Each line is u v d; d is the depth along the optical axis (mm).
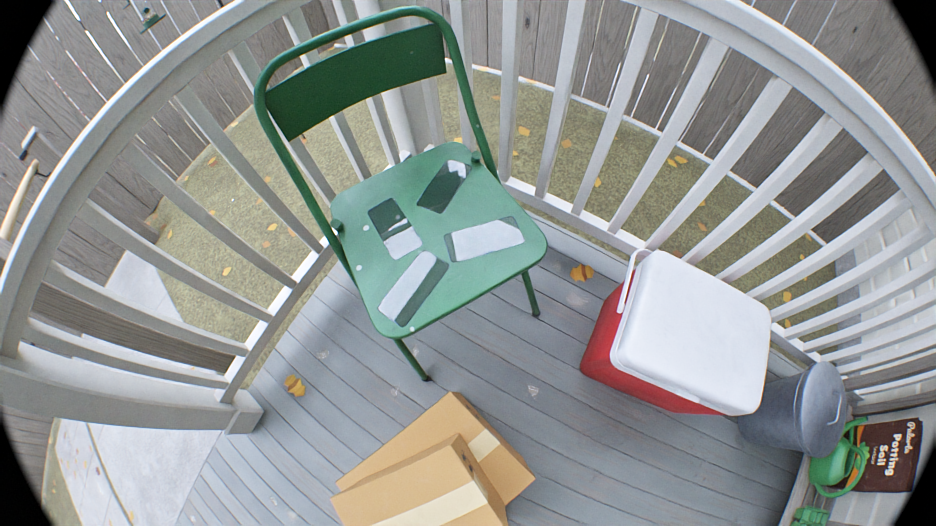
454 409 637
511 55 551
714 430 744
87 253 898
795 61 214
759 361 513
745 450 689
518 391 867
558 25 1128
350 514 393
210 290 551
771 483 603
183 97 319
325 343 950
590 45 1136
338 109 521
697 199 572
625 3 869
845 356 493
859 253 772
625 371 614
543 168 802
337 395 873
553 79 1416
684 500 654
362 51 448
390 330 505
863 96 155
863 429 387
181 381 526
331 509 704
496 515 394
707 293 599
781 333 676
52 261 188
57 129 484
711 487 656
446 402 645
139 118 262
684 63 938
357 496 409
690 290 605
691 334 562
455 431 615
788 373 779
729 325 560
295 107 456
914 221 398
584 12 393
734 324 560
